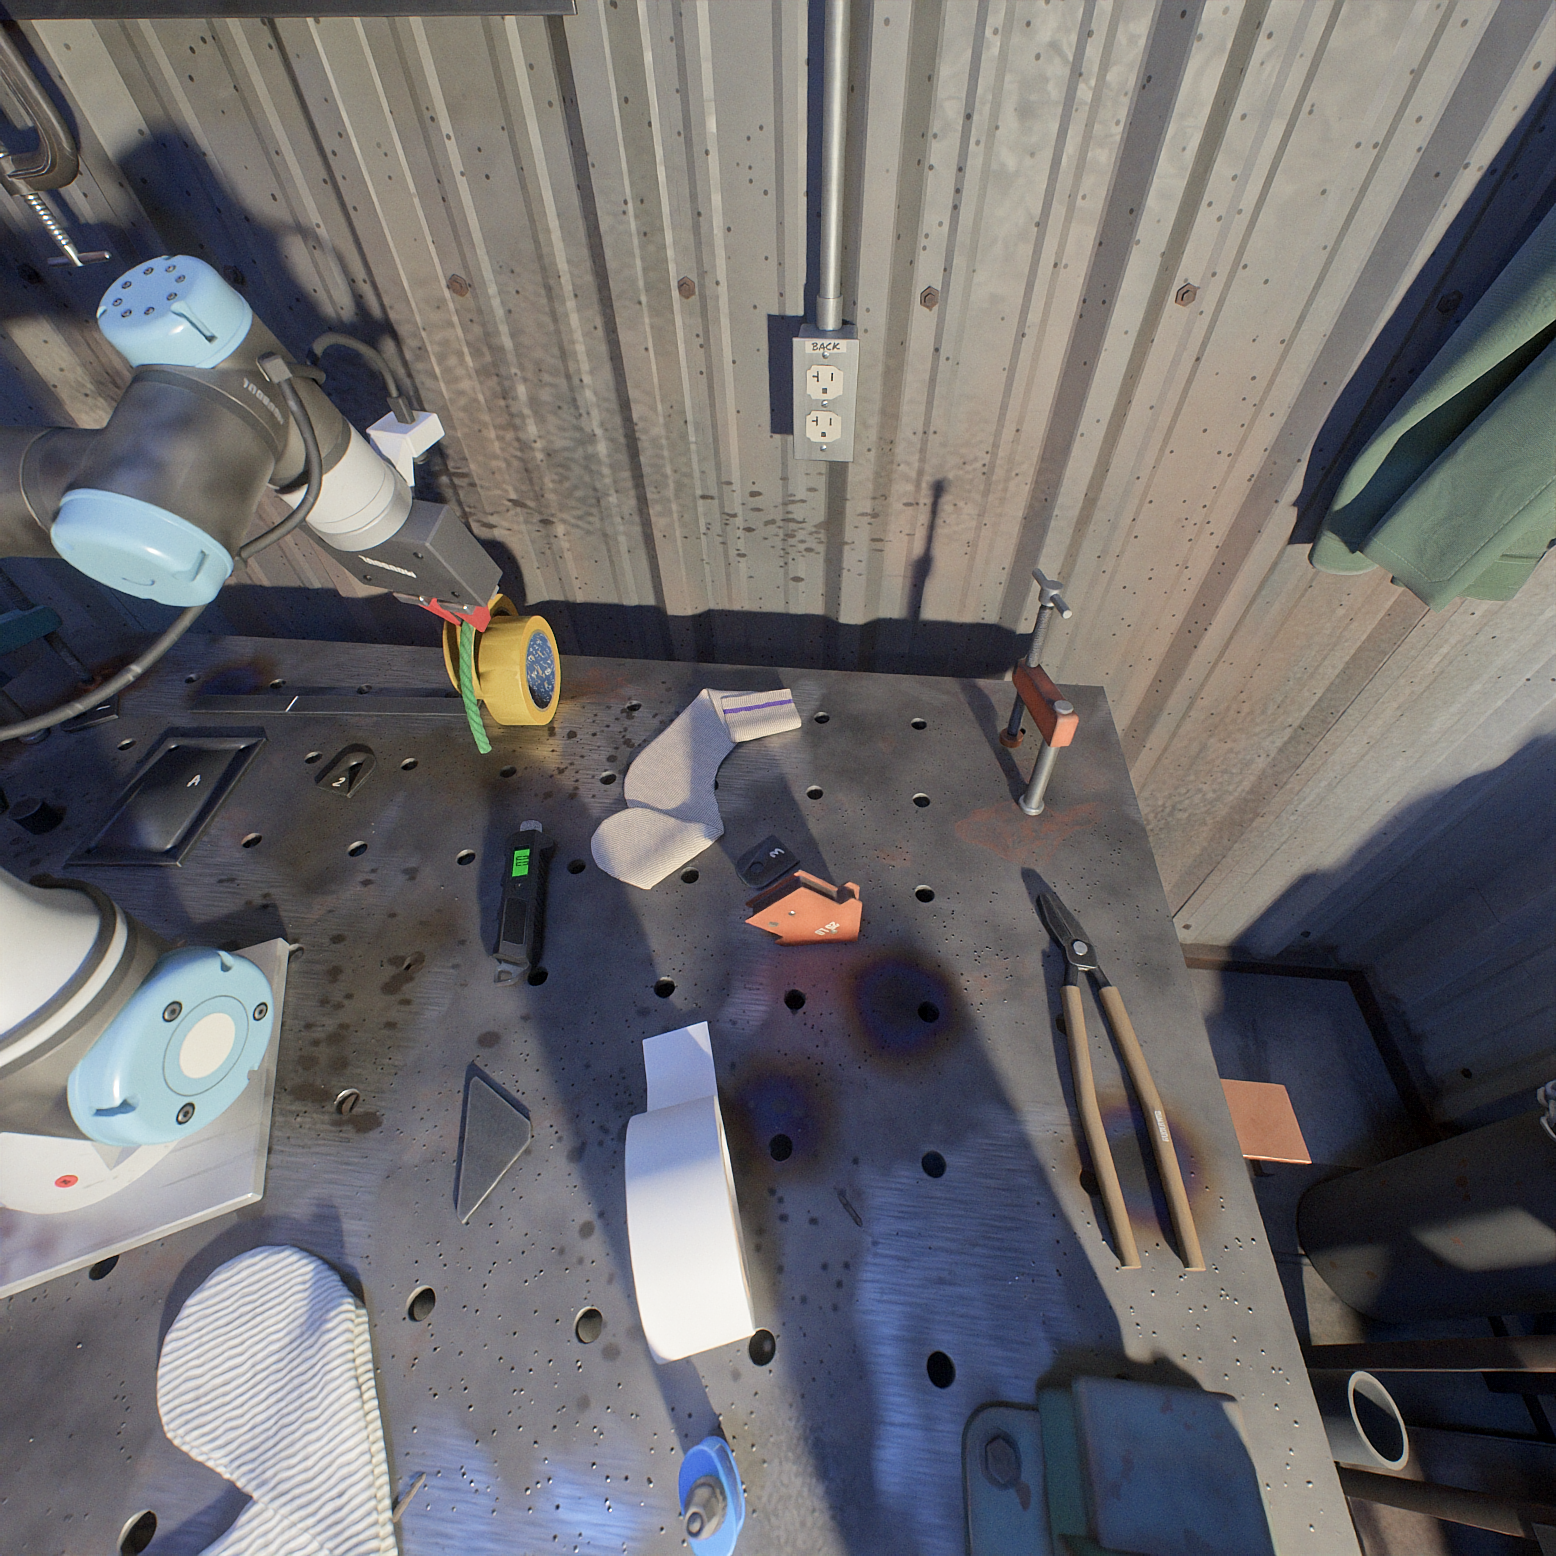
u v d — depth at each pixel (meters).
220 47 0.559
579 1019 0.515
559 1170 0.450
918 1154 0.454
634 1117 0.392
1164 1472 0.293
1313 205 0.567
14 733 0.329
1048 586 0.560
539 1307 0.404
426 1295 0.519
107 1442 0.367
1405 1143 1.260
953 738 0.702
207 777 0.667
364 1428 0.356
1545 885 1.073
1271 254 0.593
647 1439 0.367
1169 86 0.509
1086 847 0.613
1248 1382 0.380
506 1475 0.358
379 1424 0.365
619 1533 0.345
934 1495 0.352
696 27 0.523
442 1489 0.355
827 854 0.611
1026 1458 0.351
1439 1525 0.858
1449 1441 0.906
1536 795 1.036
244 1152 0.445
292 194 0.627
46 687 0.764
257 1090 0.470
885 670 0.984
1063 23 0.505
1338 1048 1.372
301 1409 0.363
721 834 0.615
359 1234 0.428
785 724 0.701
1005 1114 0.470
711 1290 0.327
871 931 0.561
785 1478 0.357
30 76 0.494
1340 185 0.555
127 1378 0.384
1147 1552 0.278
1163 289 0.611
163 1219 0.421
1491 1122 1.156
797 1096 0.479
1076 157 0.557
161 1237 0.428
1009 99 0.538
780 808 0.645
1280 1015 1.417
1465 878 1.166
